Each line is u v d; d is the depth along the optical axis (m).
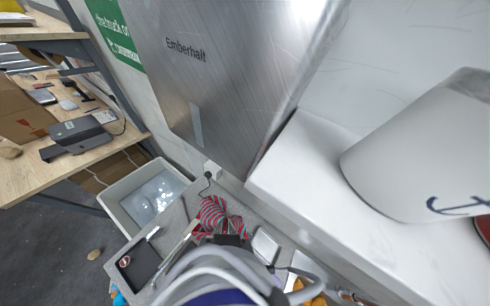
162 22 0.124
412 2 0.097
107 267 0.445
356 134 0.184
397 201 0.082
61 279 0.886
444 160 0.060
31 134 0.701
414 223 0.096
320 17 0.065
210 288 0.061
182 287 0.068
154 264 0.476
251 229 0.632
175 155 0.981
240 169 0.232
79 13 0.447
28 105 0.641
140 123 0.877
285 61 0.087
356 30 0.127
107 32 0.413
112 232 1.147
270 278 0.081
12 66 1.171
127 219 0.846
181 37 0.123
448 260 0.080
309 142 0.144
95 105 1.042
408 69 0.123
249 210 0.694
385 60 0.128
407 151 0.073
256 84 0.110
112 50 0.477
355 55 0.140
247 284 0.065
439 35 0.099
